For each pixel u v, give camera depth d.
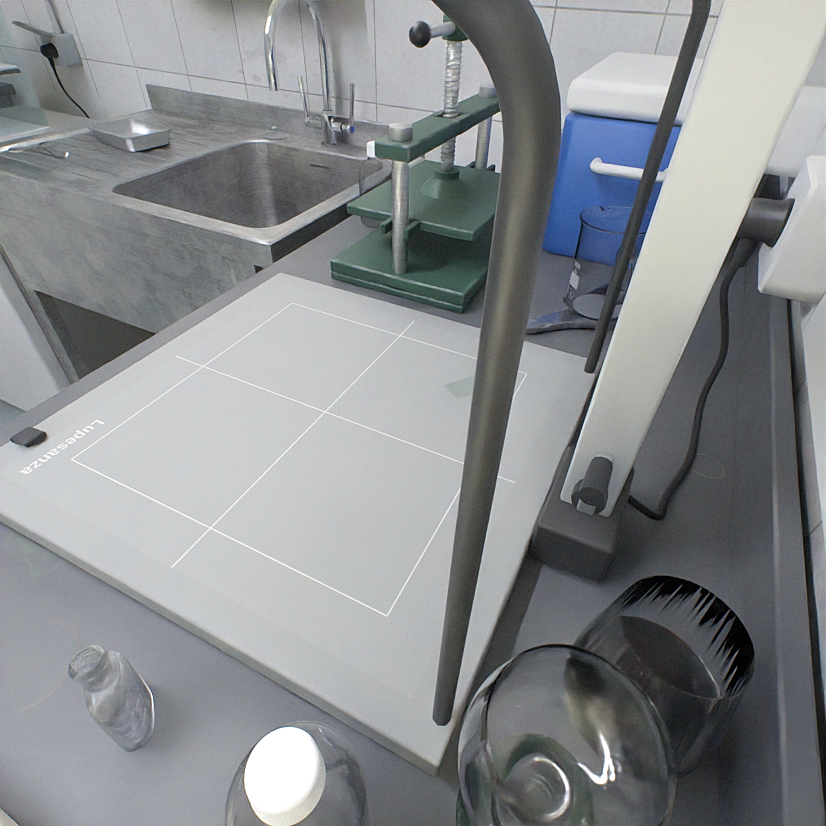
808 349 0.389
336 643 0.347
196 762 0.321
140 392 0.536
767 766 0.272
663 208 0.263
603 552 0.387
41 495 0.434
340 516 0.425
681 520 0.470
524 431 0.508
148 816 0.302
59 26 1.556
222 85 1.424
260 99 1.397
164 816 0.302
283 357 0.589
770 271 0.407
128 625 0.384
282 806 0.196
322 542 0.406
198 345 0.602
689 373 0.639
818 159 0.409
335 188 1.333
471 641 0.351
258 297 0.690
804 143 0.621
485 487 0.168
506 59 0.095
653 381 0.320
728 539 0.456
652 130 0.723
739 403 0.587
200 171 1.248
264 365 0.577
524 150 0.102
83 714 0.340
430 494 0.445
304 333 0.627
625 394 0.334
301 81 1.265
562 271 0.838
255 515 0.424
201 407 0.521
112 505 0.428
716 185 0.247
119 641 0.375
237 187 1.362
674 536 0.457
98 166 1.172
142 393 0.535
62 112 1.757
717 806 0.312
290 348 0.603
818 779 0.256
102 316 1.651
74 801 0.306
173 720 0.338
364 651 0.344
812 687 0.288
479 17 0.094
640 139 0.734
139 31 1.443
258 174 1.398
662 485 0.501
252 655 0.341
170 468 0.459
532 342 0.681
